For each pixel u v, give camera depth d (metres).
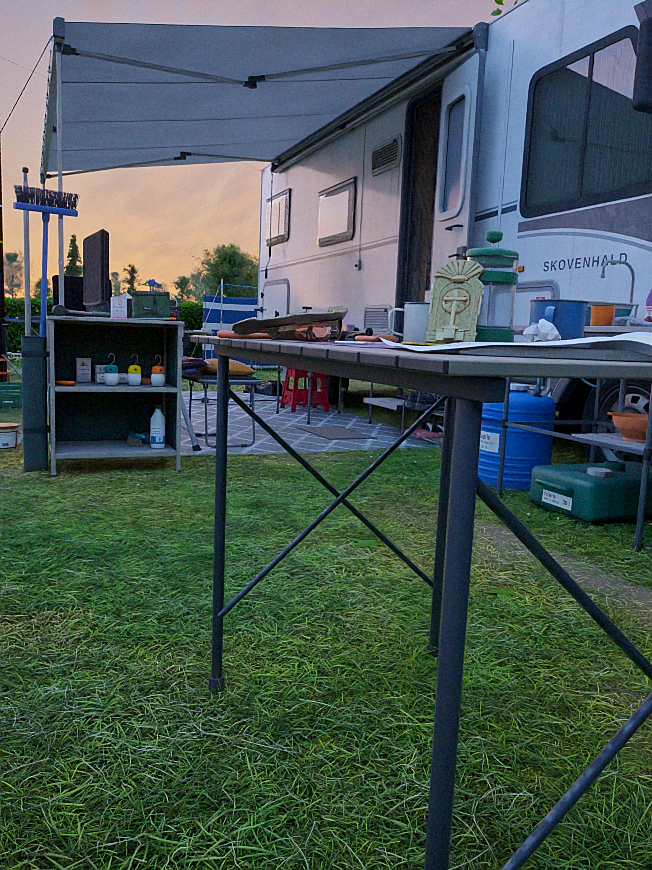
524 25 4.048
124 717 1.311
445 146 4.665
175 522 2.629
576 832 1.053
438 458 4.126
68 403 3.638
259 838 1.013
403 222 5.404
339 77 5.018
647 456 2.429
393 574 2.151
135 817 1.037
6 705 1.327
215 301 11.798
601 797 1.129
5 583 1.917
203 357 11.849
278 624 1.726
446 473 1.542
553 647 1.689
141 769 1.148
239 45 4.084
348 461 3.994
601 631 1.759
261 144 6.996
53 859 0.957
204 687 1.432
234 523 2.575
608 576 2.219
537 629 1.767
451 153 4.604
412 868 0.968
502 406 3.357
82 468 3.532
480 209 4.468
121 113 5.232
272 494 3.111
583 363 0.573
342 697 1.366
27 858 0.957
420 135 5.399
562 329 1.105
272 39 4.064
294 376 6.371
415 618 1.826
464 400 0.579
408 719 1.324
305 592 1.949
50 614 1.757
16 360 11.187
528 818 1.059
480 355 0.644
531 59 3.997
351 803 1.090
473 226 4.308
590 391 3.726
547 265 3.901
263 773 1.155
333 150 6.582
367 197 5.943
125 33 3.750
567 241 3.754
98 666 1.501
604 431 3.654
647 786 1.156
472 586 2.082
